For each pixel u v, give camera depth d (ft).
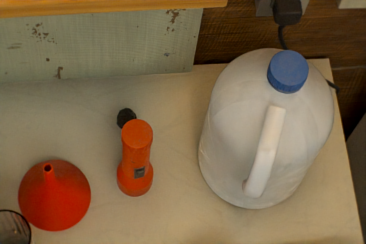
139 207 3.427
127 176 3.305
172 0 1.845
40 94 3.612
